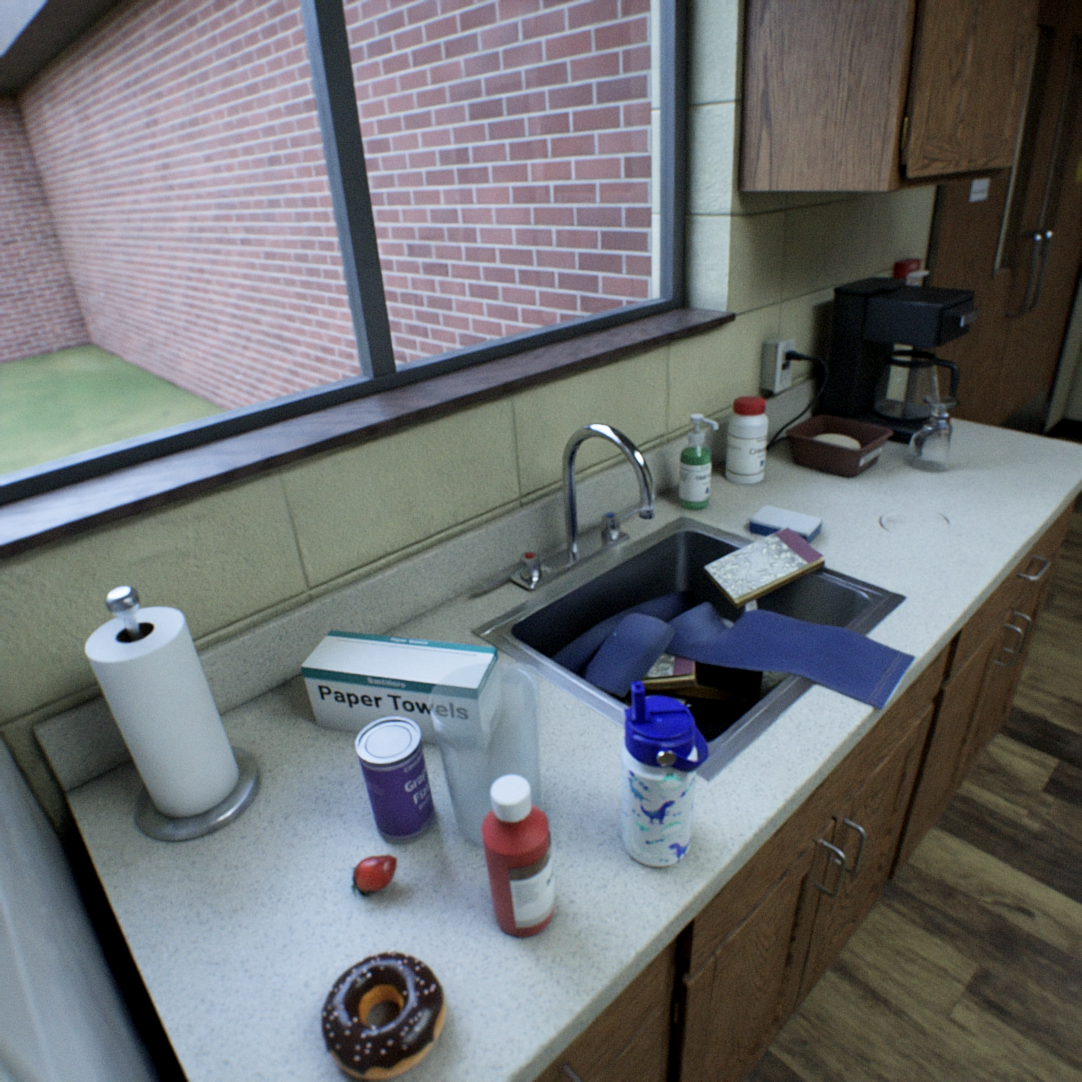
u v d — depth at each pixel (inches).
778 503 57.06
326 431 38.86
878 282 66.60
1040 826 69.89
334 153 38.90
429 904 28.10
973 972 57.91
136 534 33.77
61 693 33.56
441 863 29.77
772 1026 49.35
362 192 40.35
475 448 46.17
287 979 25.64
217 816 32.05
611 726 36.32
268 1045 23.57
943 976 57.90
